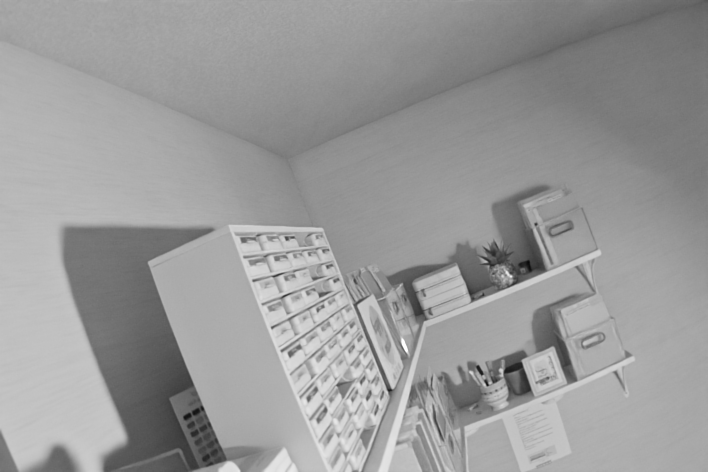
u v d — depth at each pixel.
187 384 0.842
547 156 1.975
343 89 1.573
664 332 1.896
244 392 0.580
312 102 1.581
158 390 0.757
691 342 1.873
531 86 1.981
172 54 0.957
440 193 2.042
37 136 0.678
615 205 1.932
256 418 0.578
